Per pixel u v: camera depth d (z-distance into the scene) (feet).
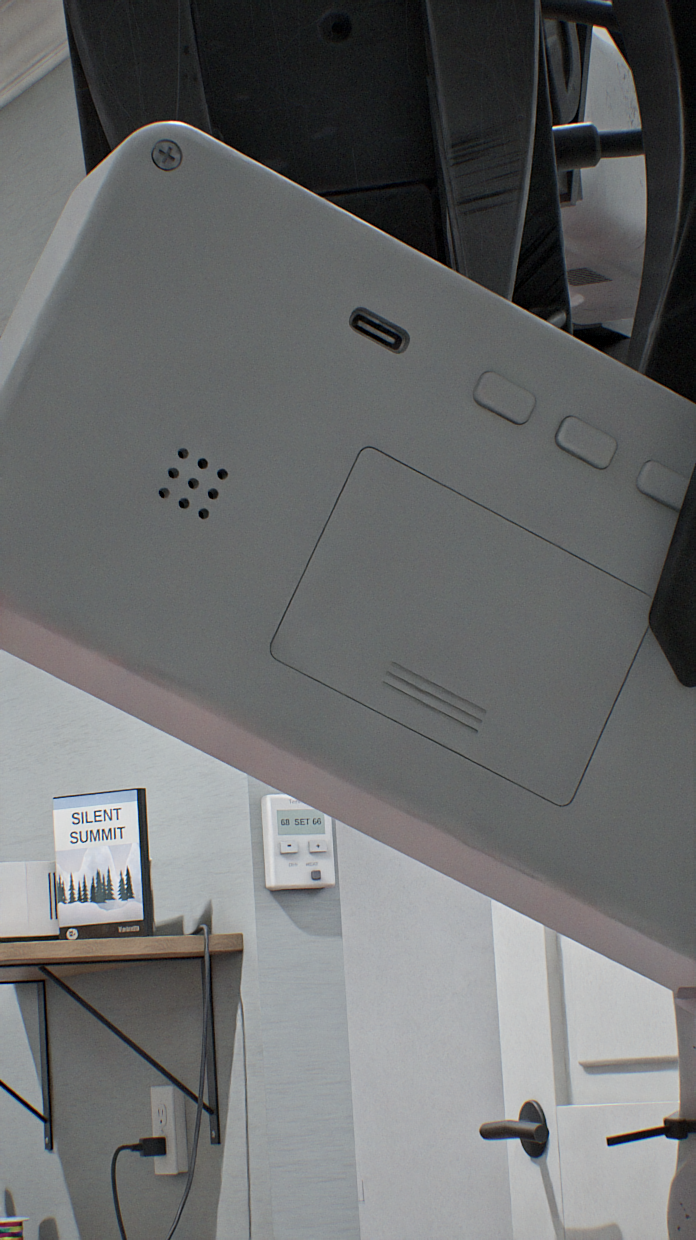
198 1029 15.766
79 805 15.457
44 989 17.399
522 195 2.063
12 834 17.804
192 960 15.825
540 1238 11.426
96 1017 15.428
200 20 2.139
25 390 1.690
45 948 14.958
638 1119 10.837
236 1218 15.405
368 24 2.149
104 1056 16.733
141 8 2.087
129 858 15.313
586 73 2.759
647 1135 3.376
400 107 2.162
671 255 1.906
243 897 15.342
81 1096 16.987
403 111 2.163
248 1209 15.295
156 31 2.087
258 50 2.146
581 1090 11.260
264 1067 15.158
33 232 17.543
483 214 2.054
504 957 11.645
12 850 17.804
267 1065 15.165
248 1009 15.296
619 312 3.329
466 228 2.049
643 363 1.895
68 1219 17.132
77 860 15.440
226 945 15.303
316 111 2.158
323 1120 15.239
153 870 16.216
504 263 2.034
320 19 2.146
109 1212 16.676
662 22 1.923
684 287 1.903
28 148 17.600
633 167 3.022
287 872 15.238
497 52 2.096
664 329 1.897
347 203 2.172
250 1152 15.277
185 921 15.894
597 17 2.410
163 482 1.705
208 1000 15.172
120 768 16.562
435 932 16.327
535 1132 11.038
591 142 2.252
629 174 3.009
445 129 2.081
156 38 2.087
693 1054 3.393
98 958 15.251
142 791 15.325
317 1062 15.264
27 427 1.688
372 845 16.253
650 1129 3.378
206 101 2.150
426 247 2.184
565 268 2.178
